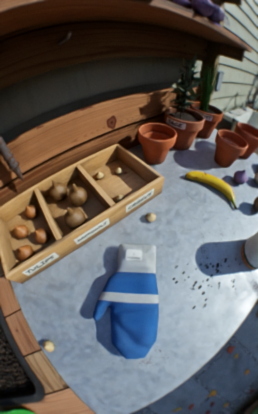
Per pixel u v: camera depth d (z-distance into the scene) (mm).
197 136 594
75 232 295
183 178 453
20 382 147
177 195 415
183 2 129
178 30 278
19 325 224
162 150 432
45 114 340
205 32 227
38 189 374
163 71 438
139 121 497
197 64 490
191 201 402
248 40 481
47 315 246
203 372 594
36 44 171
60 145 373
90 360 195
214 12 128
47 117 348
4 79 185
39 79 266
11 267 267
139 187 426
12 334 208
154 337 200
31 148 325
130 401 135
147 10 130
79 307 261
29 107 294
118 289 253
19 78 203
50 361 185
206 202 398
